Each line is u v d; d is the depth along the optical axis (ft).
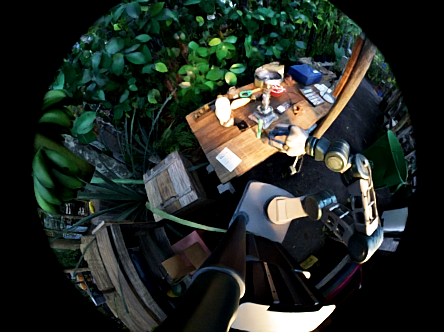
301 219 3.209
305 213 1.389
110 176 2.427
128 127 3.520
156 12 0.664
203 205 3.448
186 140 4.819
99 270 0.730
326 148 0.765
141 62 1.492
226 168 1.641
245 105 1.984
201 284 0.175
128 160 3.795
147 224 2.268
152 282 2.785
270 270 0.648
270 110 1.562
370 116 3.512
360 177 0.475
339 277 0.946
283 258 0.920
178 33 1.732
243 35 2.752
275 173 3.947
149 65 1.738
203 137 1.896
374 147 1.725
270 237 1.626
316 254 2.553
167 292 1.791
